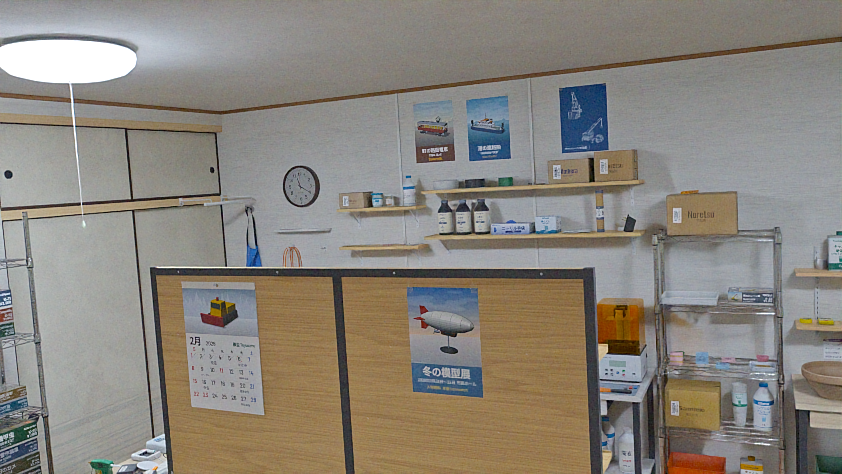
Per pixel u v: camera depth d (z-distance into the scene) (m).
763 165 3.566
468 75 3.962
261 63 3.185
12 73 2.531
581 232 3.832
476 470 1.932
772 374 3.373
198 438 2.368
